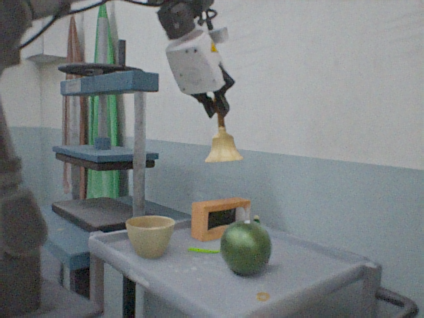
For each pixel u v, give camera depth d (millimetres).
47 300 599
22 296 539
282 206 1042
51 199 2466
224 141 798
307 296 630
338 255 817
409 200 790
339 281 690
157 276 652
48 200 2511
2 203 501
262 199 1096
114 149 1181
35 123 2531
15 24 489
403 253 804
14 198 510
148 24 1511
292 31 993
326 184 936
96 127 1762
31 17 523
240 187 1161
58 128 2315
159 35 1456
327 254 836
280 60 1026
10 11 484
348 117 885
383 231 834
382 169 830
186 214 1286
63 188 2147
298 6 976
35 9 521
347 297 906
